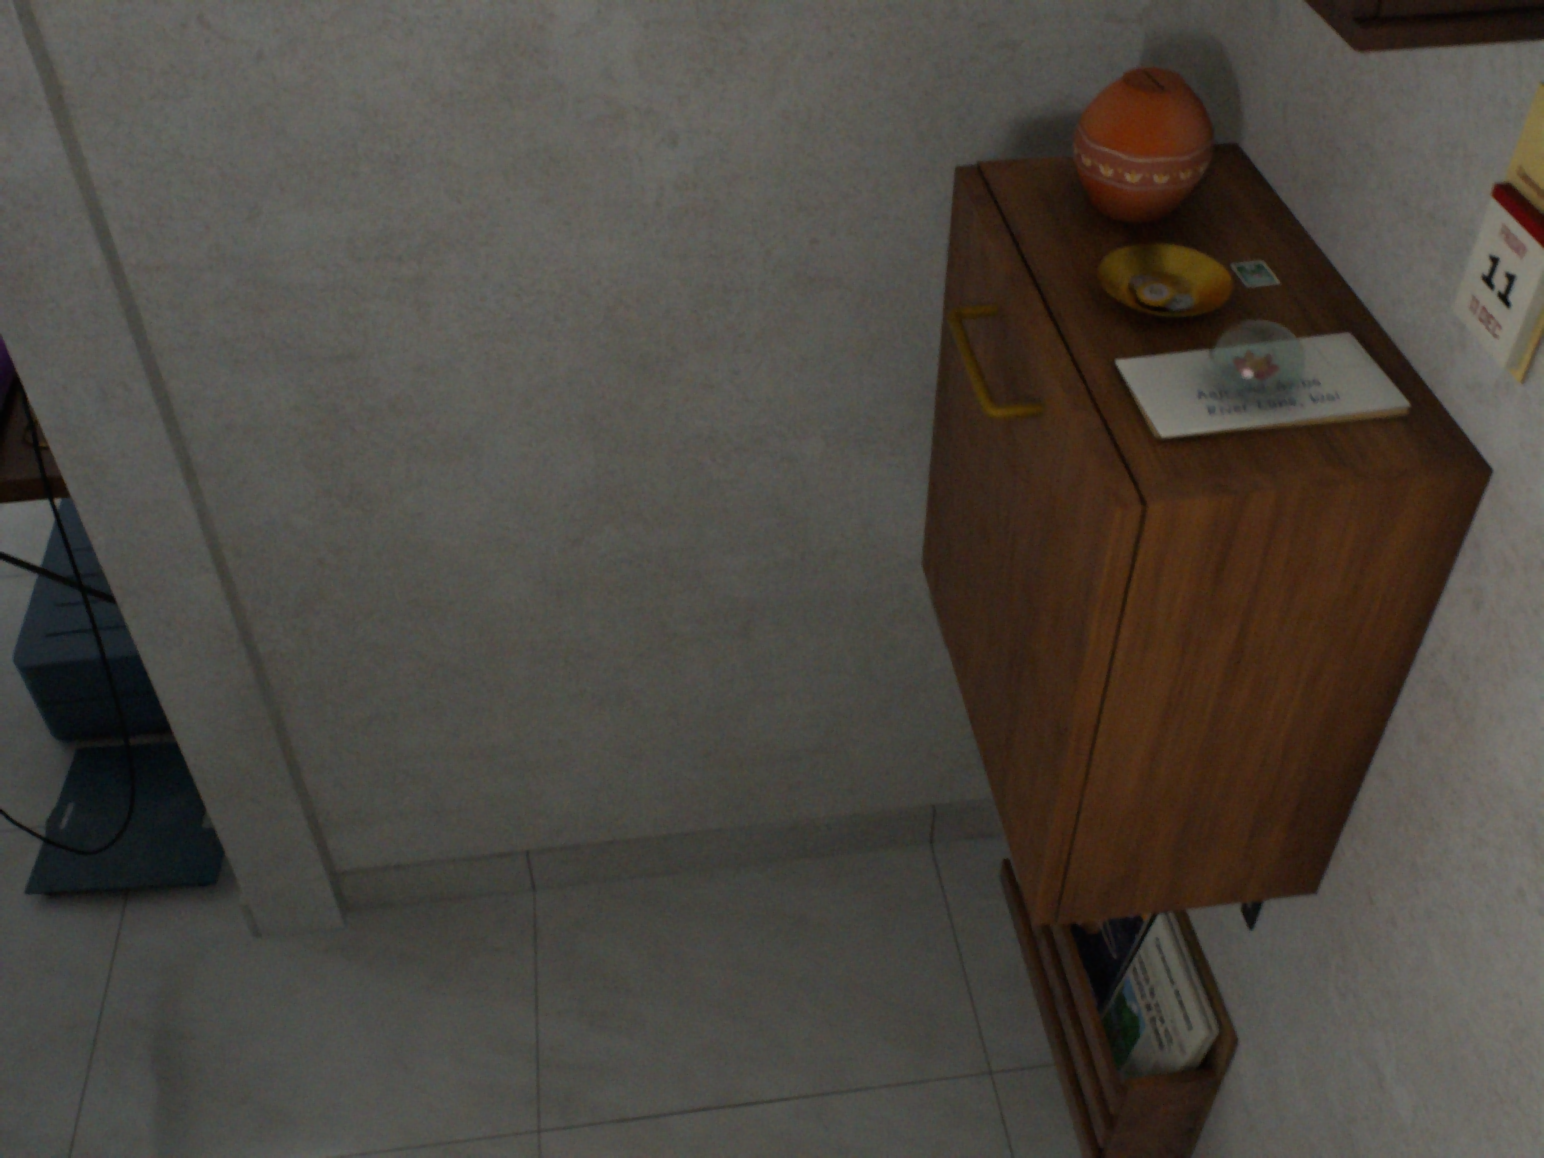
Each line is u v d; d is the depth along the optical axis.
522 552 1.751
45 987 2.074
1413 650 1.021
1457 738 0.984
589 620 1.841
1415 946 1.066
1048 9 1.382
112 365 1.462
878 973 2.078
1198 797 1.105
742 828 2.160
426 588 1.769
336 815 2.030
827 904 2.163
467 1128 1.917
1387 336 1.021
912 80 1.412
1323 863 1.190
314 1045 2.005
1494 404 0.906
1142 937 1.655
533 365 1.574
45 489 1.641
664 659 1.906
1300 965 1.265
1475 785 0.968
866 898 2.170
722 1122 1.919
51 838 2.234
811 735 2.047
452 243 1.465
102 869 2.192
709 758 2.052
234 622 1.714
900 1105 1.934
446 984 2.072
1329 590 0.968
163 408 1.521
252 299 1.477
